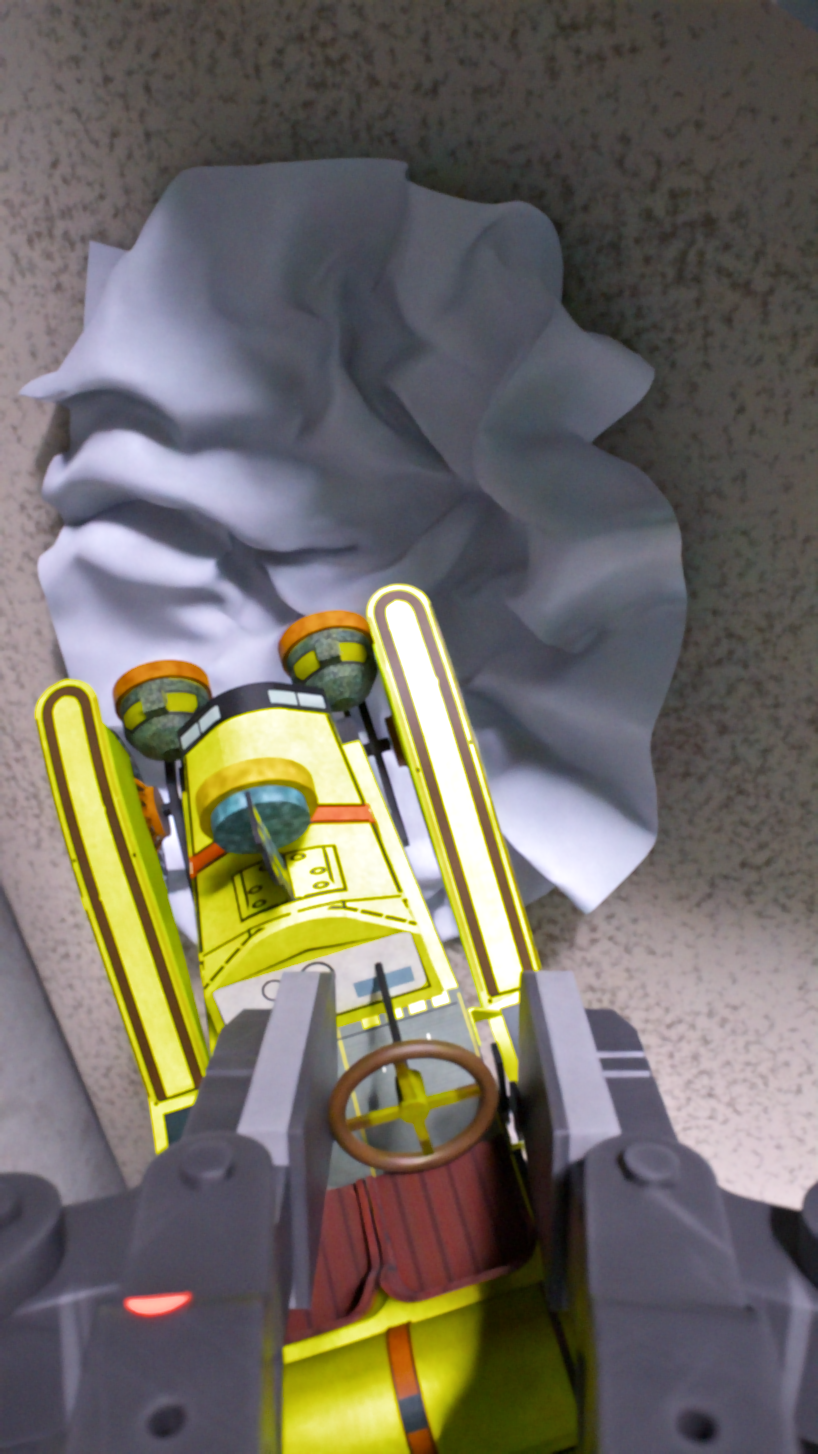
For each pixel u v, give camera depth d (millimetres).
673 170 200
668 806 259
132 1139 370
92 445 237
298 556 251
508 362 208
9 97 225
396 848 165
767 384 212
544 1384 110
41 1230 86
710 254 205
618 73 195
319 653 169
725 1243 84
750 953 272
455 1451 110
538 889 265
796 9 107
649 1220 87
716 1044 288
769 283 204
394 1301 125
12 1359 85
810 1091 287
